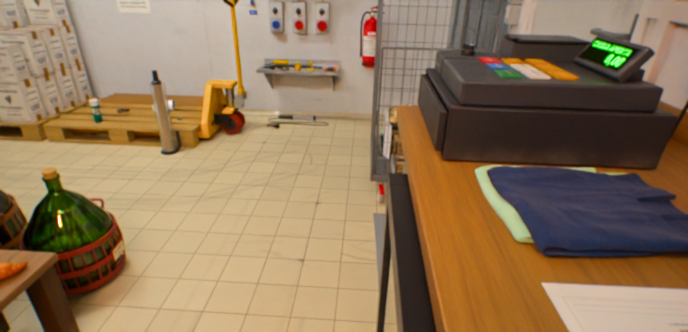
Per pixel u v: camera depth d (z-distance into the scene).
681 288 0.446
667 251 0.484
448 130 0.712
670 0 0.890
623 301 0.425
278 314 1.598
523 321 0.399
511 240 0.522
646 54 0.669
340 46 3.519
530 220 0.512
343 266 1.868
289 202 2.384
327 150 3.100
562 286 0.444
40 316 1.370
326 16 3.349
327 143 3.229
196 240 2.030
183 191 2.482
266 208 2.318
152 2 3.458
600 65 0.746
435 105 0.764
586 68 0.799
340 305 1.647
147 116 3.353
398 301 0.508
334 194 2.480
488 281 0.451
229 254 1.934
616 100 0.680
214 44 3.586
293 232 2.107
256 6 3.415
